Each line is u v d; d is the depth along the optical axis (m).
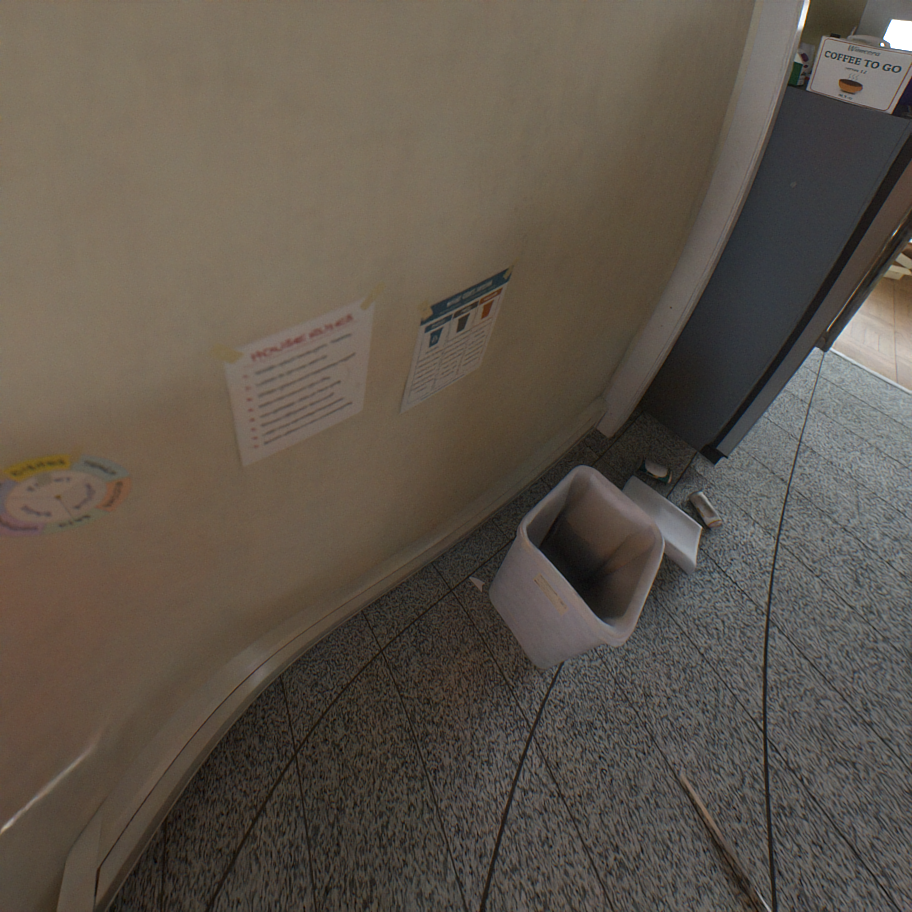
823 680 1.029
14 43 0.287
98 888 0.698
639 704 0.953
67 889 0.693
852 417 1.650
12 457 0.373
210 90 0.375
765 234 1.353
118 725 0.680
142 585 0.566
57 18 0.297
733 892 0.820
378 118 0.480
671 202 1.211
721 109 1.241
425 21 0.471
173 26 0.342
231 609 0.764
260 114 0.406
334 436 0.659
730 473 1.453
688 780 0.889
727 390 1.450
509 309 0.814
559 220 0.795
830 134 1.148
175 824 0.803
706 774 0.898
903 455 1.525
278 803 0.819
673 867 0.823
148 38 0.335
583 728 0.917
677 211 1.295
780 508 1.335
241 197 0.424
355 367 0.612
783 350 1.276
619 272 1.140
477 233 0.655
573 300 1.001
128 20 0.324
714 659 1.025
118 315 0.394
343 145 0.467
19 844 0.611
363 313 0.577
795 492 1.382
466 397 0.872
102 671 0.591
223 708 0.824
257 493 0.617
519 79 0.587
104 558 0.497
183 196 0.392
